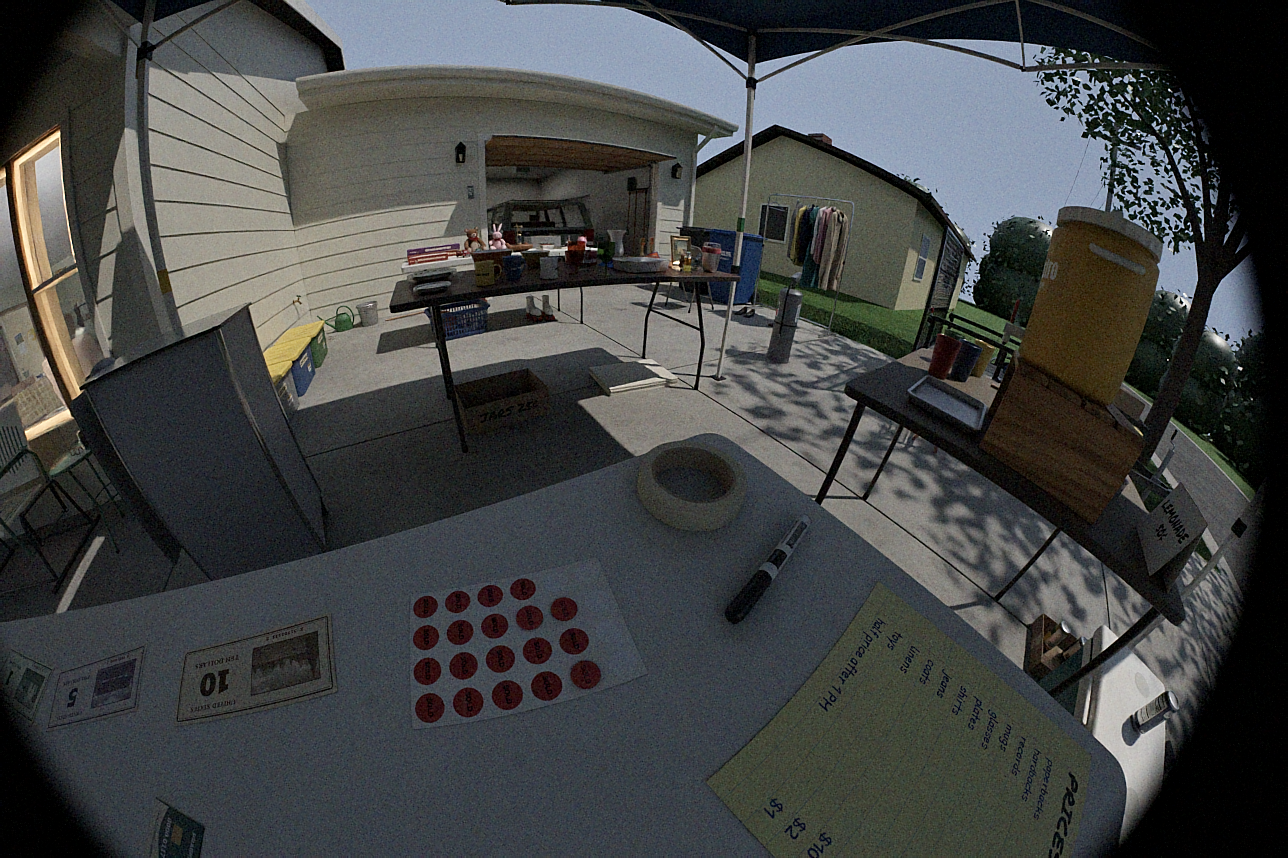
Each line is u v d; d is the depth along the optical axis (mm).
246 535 683
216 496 595
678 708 163
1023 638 576
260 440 659
